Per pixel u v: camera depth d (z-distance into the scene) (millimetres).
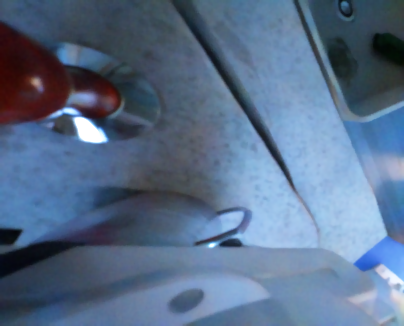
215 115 158
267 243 203
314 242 235
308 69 197
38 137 114
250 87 172
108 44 122
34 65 66
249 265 90
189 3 144
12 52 63
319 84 206
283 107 191
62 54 104
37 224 120
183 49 141
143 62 131
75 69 101
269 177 191
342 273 114
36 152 115
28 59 65
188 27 142
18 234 79
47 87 69
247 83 170
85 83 97
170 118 144
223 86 158
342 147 237
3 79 62
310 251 136
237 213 181
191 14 149
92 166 128
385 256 532
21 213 116
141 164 140
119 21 122
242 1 158
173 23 135
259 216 193
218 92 156
